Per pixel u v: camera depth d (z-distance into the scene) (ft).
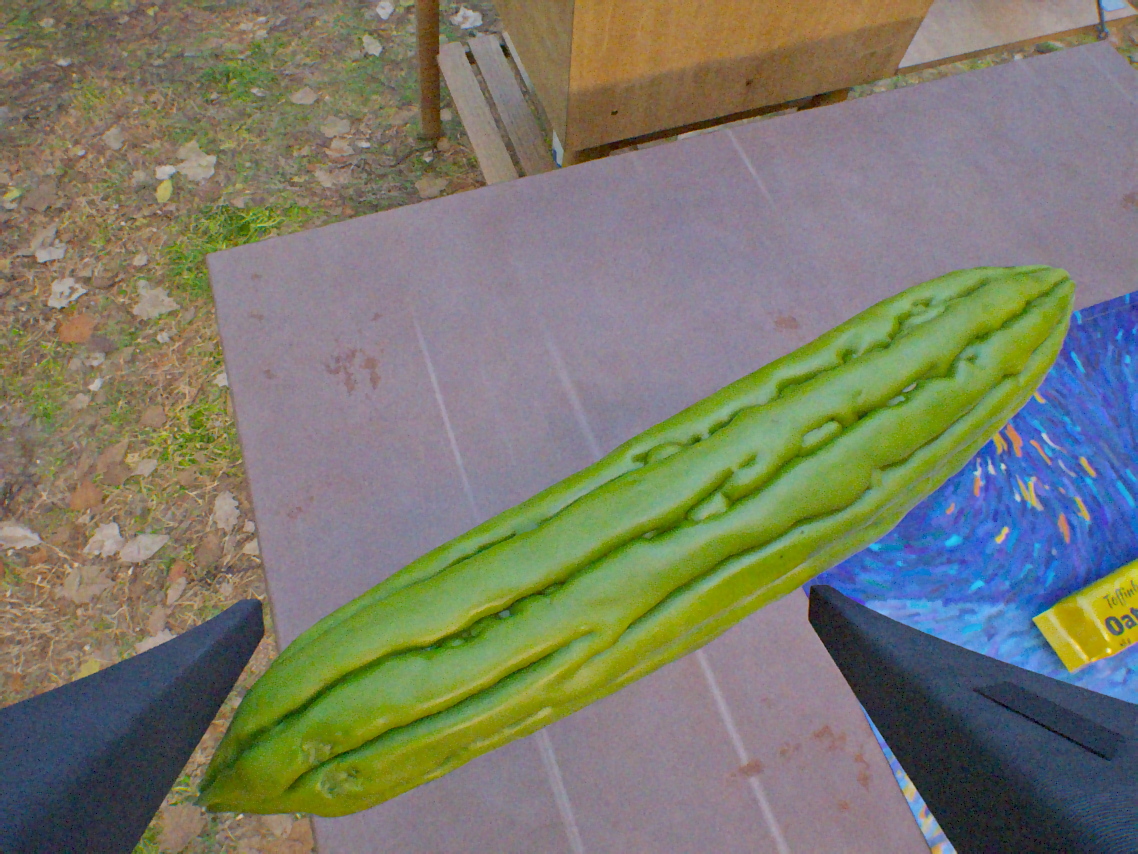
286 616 1.195
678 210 1.619
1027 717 0.275
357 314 1.457
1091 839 0.215
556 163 3.909
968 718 0.279
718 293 1.525
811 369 0.399
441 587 0.353
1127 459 1.398
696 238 1.587
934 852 1.089
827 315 1.515
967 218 1.654
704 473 0.359
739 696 1.177
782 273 1.557
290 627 1.187
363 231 1.548
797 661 1.205
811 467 0.363
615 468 0.379
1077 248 1.633
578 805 1.096
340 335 1.434
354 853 1.054
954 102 1.823
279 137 5.366
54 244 4.840
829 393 0.377
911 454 0.389
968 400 0.393
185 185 5.129
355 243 1.534
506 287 1.504
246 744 0.348
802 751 1.145
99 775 0.262
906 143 1.749
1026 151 1.760
